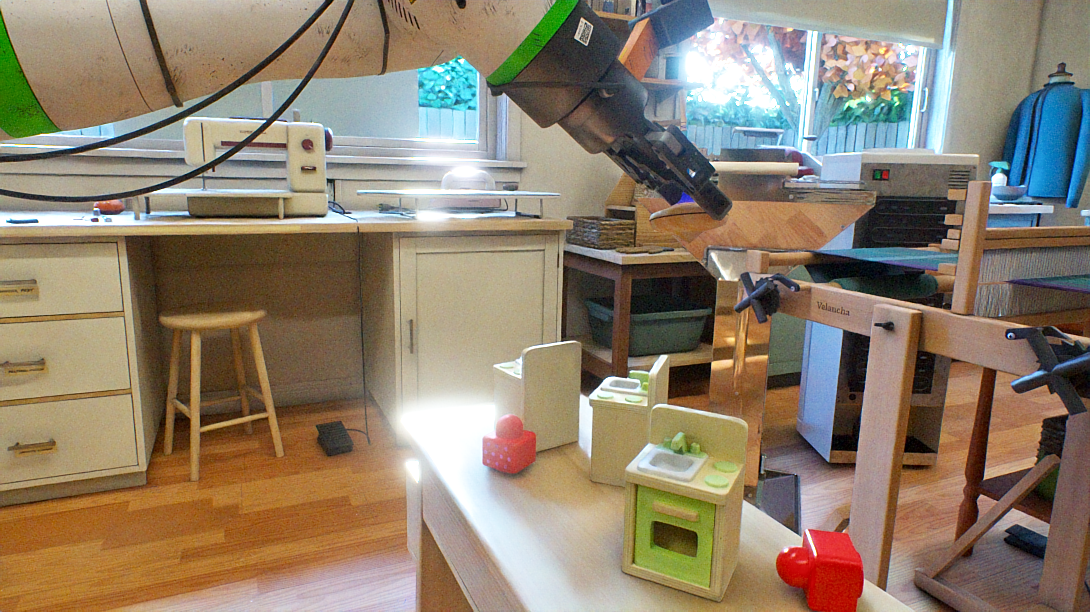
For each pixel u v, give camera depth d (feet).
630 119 1.858
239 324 6.434
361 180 8.389
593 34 1.758
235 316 6.435
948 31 12.402
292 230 6.185
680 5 1.842
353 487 6.325
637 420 2.289
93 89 1.739
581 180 9.669
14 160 1.666
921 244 6.478
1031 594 4.926
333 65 2.005
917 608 4.729
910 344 2.977
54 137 7.291
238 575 4.929
